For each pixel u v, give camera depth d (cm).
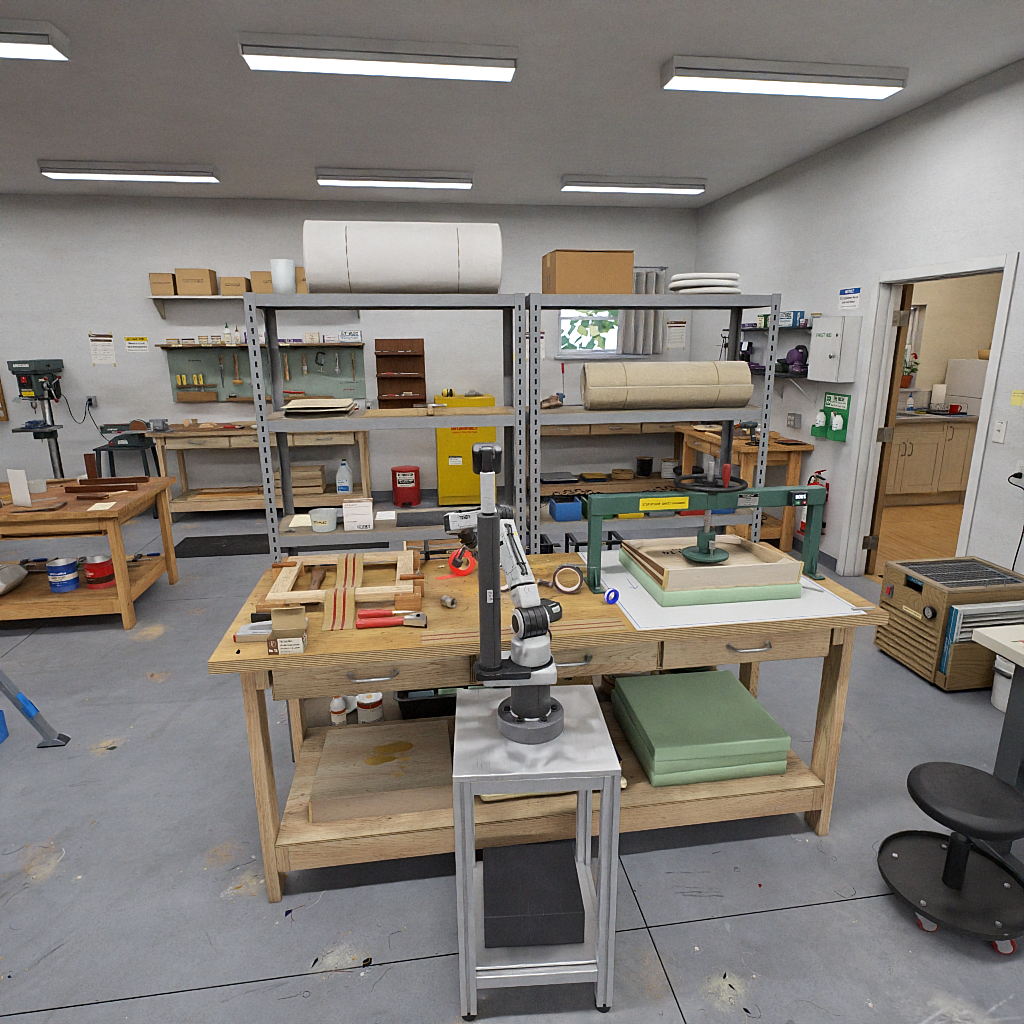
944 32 296.0
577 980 167.9
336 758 232.9
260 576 490.0
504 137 445.5
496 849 192.5
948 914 189.0
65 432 658.9
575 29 290.5
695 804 219.5
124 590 394.9
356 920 199.0
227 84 349.8
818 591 221.7
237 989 178.1
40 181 557.6
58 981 180.7
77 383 649.4
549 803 217.3
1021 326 331.6
